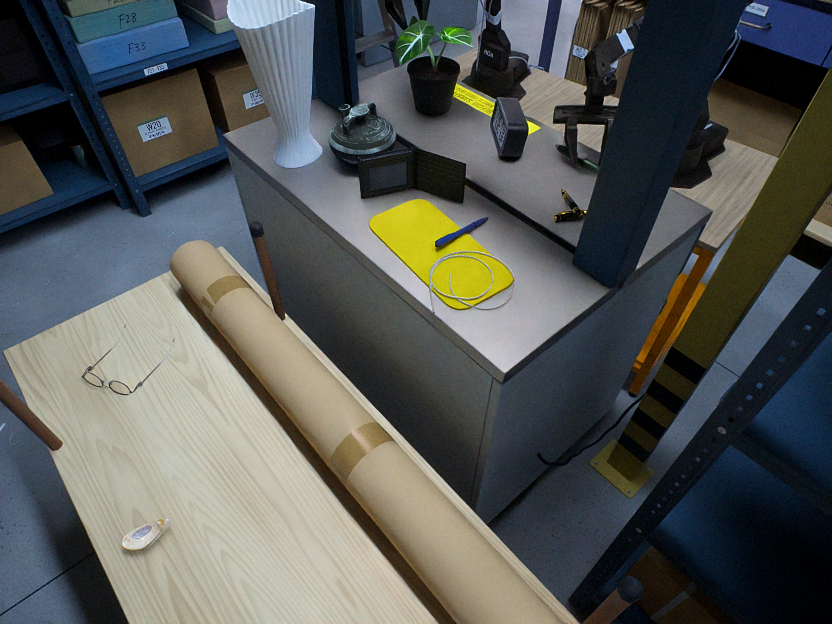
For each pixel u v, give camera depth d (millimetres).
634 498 1497
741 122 2039
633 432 1402
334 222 1021
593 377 1183
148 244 2184
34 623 1298
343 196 1074
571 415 1258
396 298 949
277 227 1246
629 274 920
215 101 2360
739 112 2026
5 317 1931
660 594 1101
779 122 1937
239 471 995
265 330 1068
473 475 1085
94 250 2161
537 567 1380
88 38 1872
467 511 946
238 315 1097
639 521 926
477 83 1654
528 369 856
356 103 1314
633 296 1018
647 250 969
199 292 1165
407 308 935
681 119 685
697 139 1361
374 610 845
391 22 2536
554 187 1092
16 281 2049
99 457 1014
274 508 950
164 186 2439
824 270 497
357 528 927
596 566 1128
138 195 2225
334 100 1276
